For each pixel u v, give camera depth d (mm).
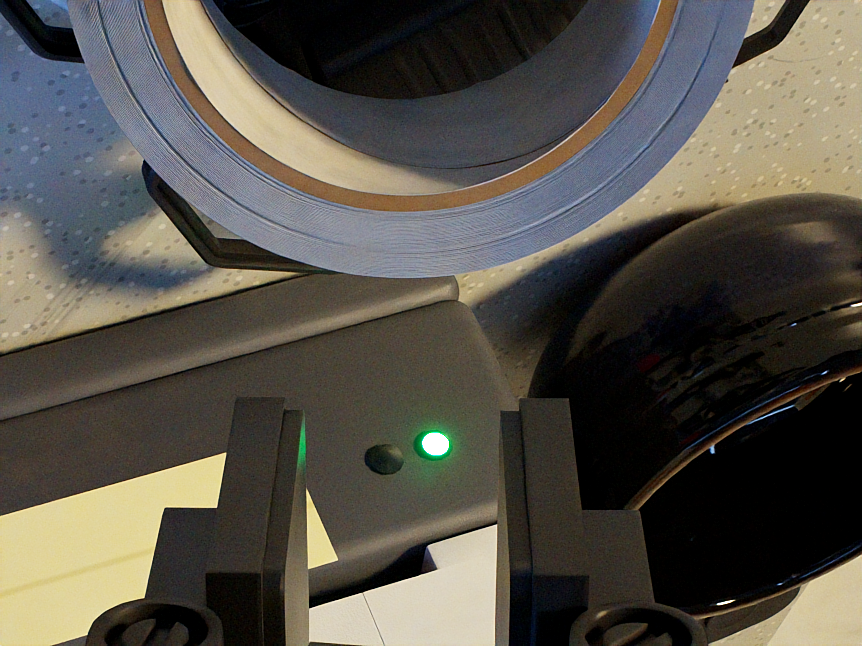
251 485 222
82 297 527
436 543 508
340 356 531
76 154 483
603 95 374
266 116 389
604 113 372
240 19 428
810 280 551
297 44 430
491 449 522
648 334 558
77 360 525
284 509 220
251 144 375
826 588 1027
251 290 541
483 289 588
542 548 210
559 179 378
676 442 547
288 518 218
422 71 421
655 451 551
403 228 383
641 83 369
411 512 512
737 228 561
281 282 543
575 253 590
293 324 536
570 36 405
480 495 515
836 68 562
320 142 392
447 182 382
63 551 499
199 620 206
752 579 641
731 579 640
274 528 217
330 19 418
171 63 368
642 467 554
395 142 399
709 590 637
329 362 530
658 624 205
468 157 389
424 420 524
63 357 526
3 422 517
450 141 397
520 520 217
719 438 544
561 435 230
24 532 501
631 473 556
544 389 584
